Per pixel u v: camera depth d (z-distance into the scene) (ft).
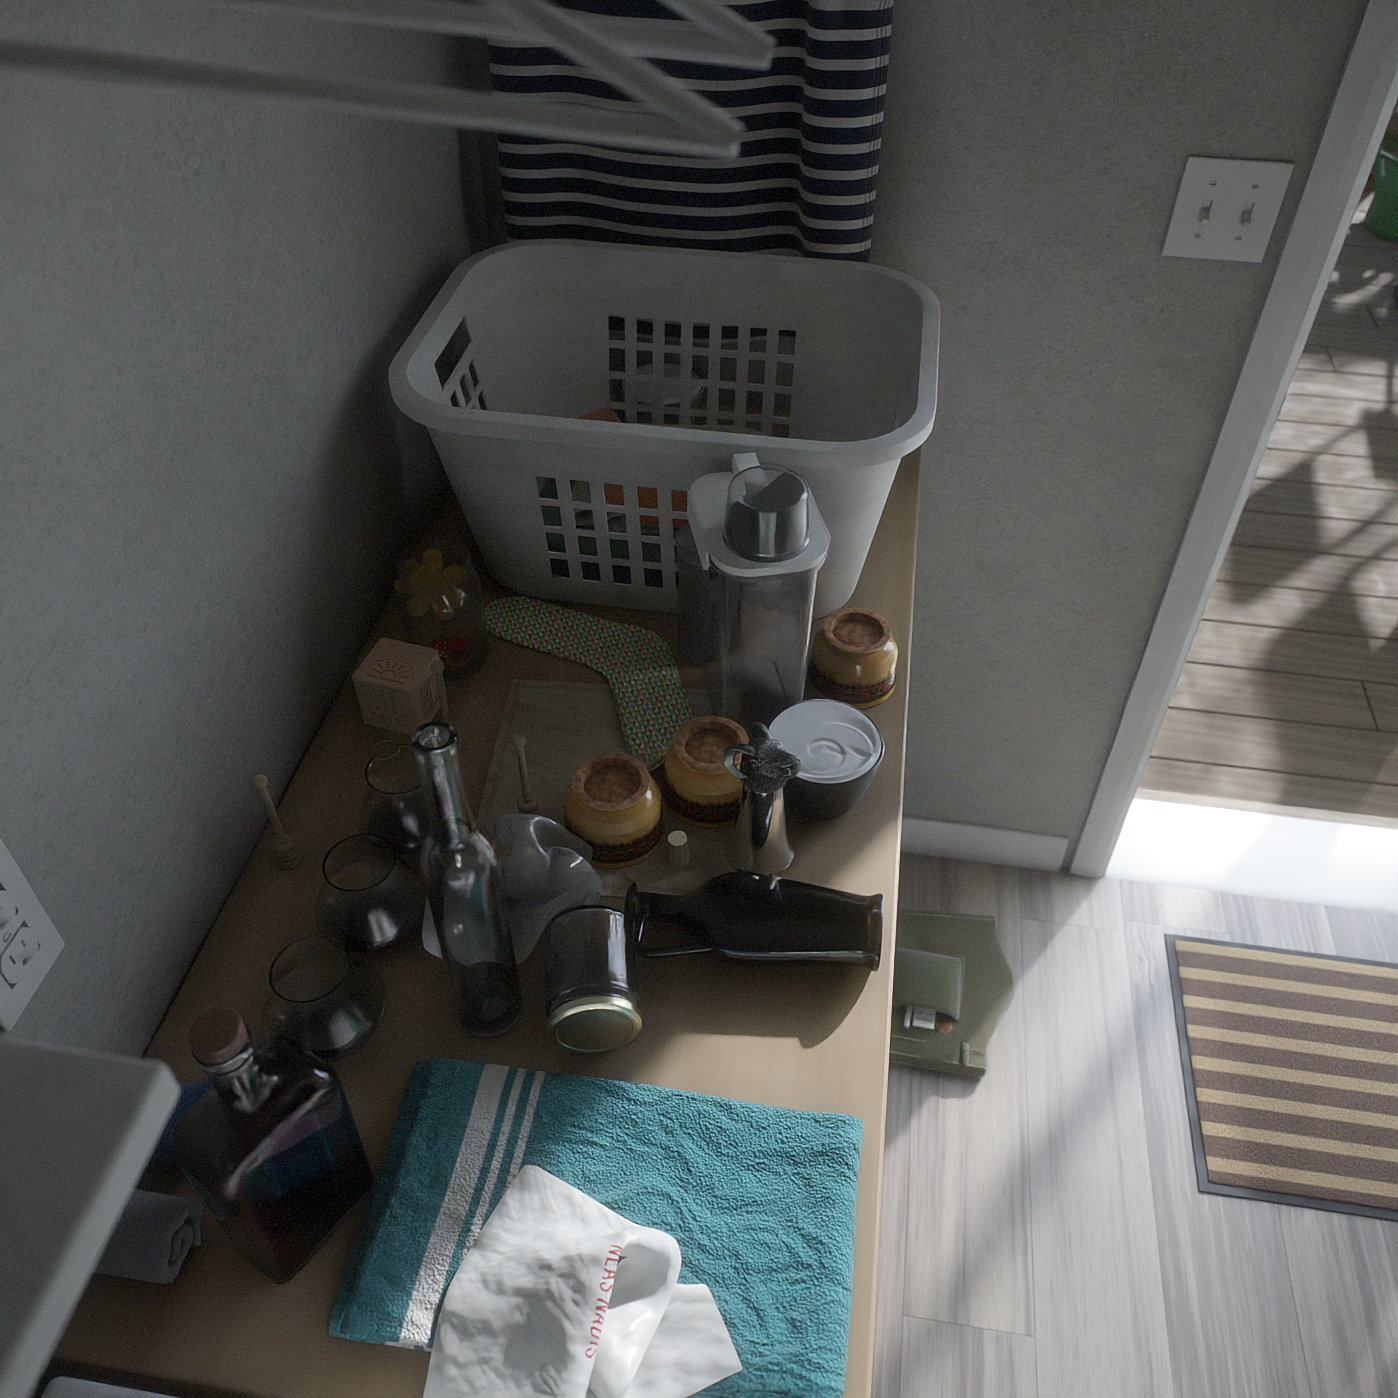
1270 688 8.485
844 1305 2.678
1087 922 7.062
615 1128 2.954
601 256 4.672
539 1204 2.813
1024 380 5.246
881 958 3.389
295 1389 2.602
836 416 4.874
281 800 3.786
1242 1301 5.570
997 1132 6.142
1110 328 5.031
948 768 6.926
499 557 4.369
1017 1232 5.785
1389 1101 6.258
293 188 3.449
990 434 5.447
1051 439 5.417
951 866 7.345
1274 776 7.894
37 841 2.650
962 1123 6.174
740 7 4.179
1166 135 4.499
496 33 1.366
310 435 3.730
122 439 2.789
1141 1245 5.747
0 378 2.377
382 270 4.124
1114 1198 5.906
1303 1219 5.841
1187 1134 6.142
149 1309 2.715
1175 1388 5.309
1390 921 7.085
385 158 4.045
